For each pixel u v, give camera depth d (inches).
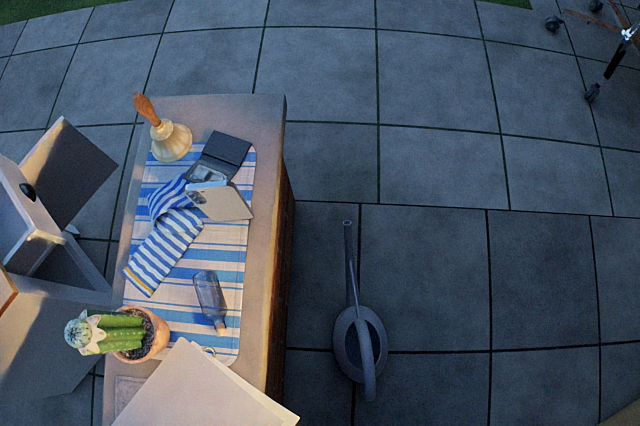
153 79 54.09
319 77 53.29
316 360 42.85
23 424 39.99
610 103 52.29
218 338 22.26
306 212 47.73
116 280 23.37
